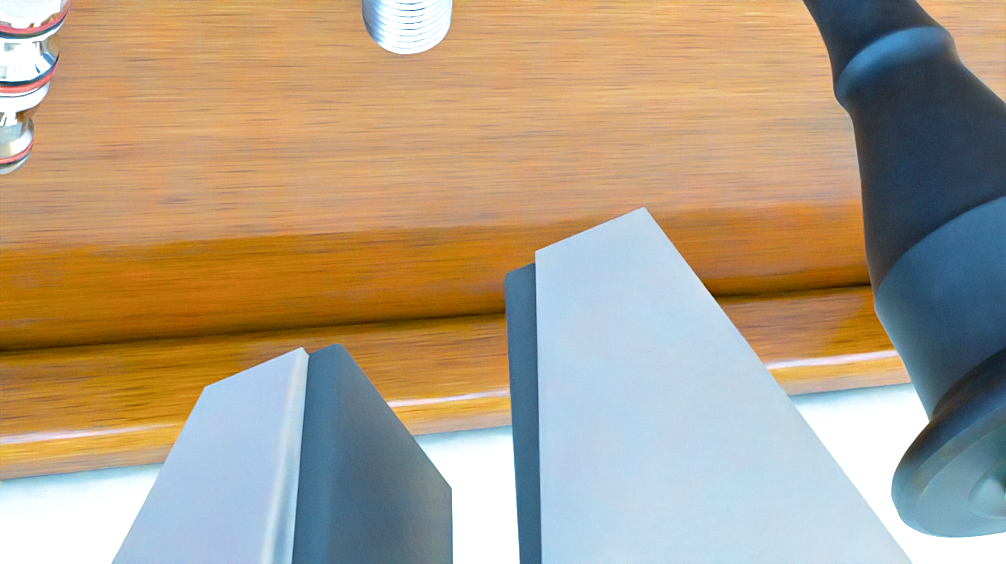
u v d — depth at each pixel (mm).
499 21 418
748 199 524
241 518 77
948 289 249
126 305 474
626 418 70
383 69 420
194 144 423
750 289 574
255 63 405
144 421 471
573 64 441
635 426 69
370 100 429
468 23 415
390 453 86
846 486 61
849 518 60
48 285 456
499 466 526
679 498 65
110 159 419
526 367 77
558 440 71
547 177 481
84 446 464
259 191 448
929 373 253
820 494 61
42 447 459
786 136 500
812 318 572
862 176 275
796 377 560
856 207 547
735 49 456
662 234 79
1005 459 239
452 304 525
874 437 580
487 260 509
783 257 561
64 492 476
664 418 69
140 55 391
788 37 458
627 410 70
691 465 66
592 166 483
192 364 486
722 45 453
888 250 260
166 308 481
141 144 418
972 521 260
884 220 262
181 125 416
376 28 383
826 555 59
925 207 255
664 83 460
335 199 461
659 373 71
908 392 596
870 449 576
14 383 465
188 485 81
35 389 466
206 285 477
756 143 498
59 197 426
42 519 469
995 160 254
